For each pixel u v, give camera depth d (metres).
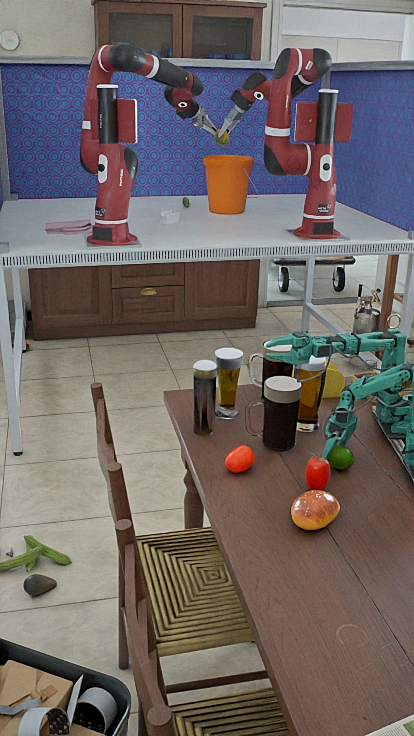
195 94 2.902
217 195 3.381
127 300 4.245
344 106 2.794
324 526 1.282
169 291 4.278
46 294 4.111
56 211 3.415
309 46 6.464
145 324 4.365
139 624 1.058
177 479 2.808
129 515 1.252
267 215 3.424
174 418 1.711
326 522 1.278
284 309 4.932
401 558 1.219
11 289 4.489
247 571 1.180
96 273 4.132
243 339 4.342
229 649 1.965
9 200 3.695
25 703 1.206
